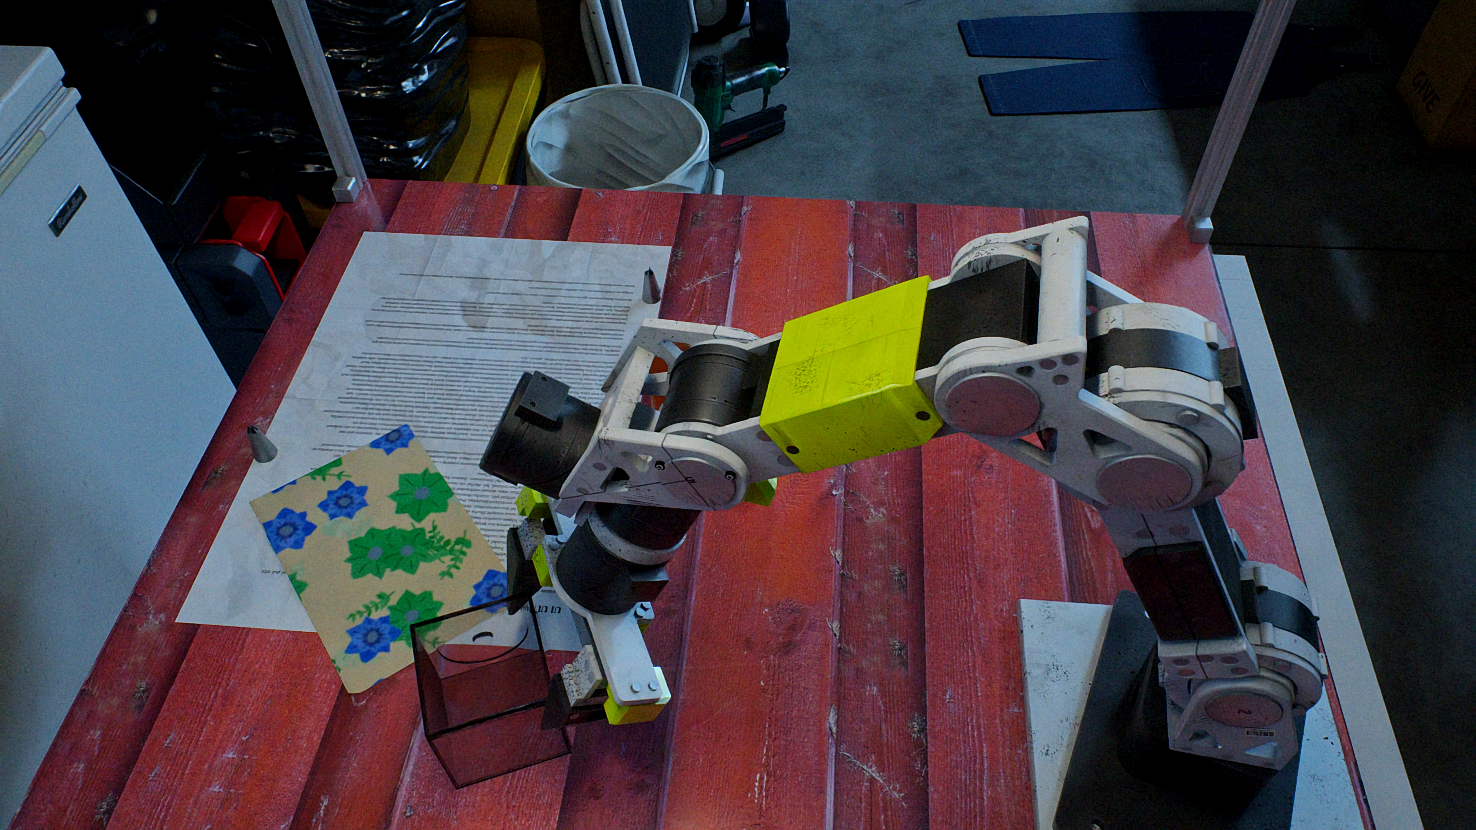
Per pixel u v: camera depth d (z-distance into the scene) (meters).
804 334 0.503
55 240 1.107
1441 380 1.916
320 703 0.721
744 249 1.011
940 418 0.453
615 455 0.506
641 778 0.685
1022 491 0.827
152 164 1.588
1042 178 2.300
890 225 1.031
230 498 0.831
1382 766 0.688
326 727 0.710
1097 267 0.990
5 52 1.077
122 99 1.512
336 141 1.036
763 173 2.322
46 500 1.111
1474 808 1.428
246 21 1.468
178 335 1.330
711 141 2.287
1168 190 2.269
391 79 1.512
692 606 0.765
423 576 0.782
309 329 0.949
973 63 2.588
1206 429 0.429
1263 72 0.893
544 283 0.984
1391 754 0.693
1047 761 0.678
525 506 0.672
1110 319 0.456
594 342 0.935
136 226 1.239
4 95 1.029
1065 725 0.693
